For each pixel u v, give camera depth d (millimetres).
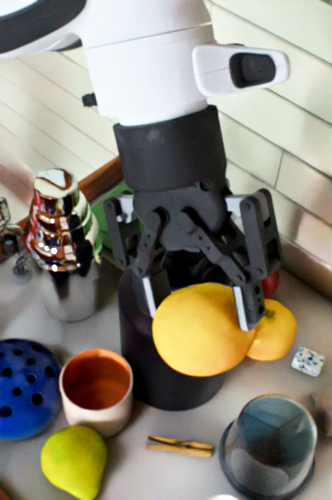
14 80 1180
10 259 930
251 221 447
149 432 778
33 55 1083
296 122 759
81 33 436
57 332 858
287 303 898
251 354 808
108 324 868
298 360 825
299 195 828
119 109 436
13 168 1416
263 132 807
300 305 896
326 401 756
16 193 1487
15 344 769
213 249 469
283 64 442
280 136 790
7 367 744
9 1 406
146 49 415
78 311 843
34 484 736
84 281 792
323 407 751
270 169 837
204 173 453
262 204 449
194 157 447
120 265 539
